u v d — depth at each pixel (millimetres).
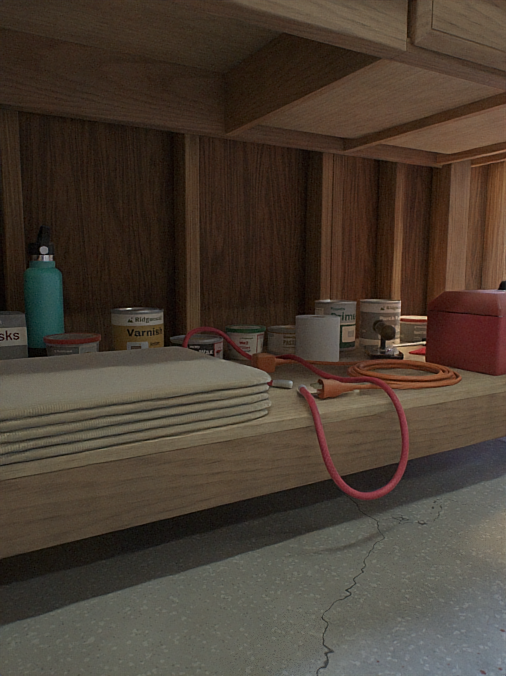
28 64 1031
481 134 1324
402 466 790
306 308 1574
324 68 913
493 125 1240
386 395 873
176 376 722
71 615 623
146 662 550
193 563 733
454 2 776
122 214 1287
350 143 1400
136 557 748
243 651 566
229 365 811
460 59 820
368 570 718
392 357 1182
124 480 629
